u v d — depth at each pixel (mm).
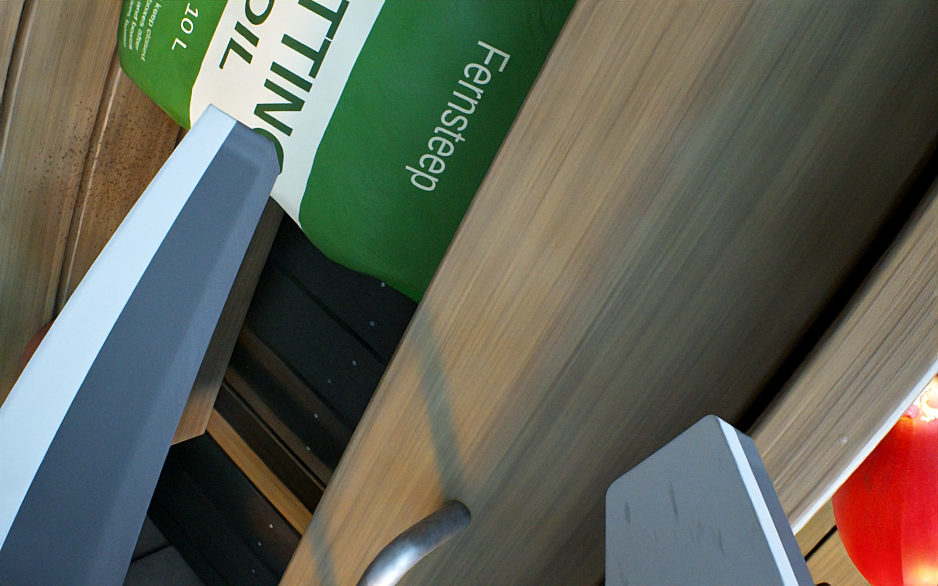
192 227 55
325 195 493
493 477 241
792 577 76
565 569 233
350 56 455
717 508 87
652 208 199
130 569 1003
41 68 549
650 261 202
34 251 654
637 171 200
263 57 472
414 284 518
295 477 1037
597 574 227
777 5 173
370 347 1057
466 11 431
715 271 193
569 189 211
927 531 174
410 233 499
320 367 1103
